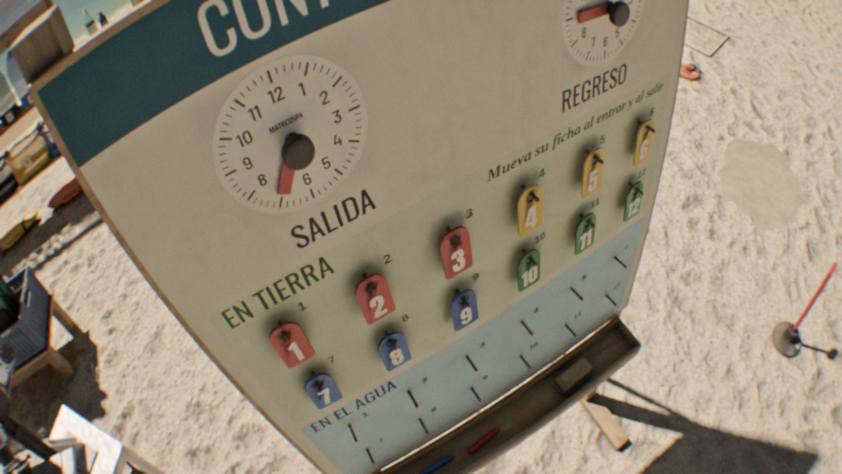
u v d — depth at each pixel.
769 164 2.295
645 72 0.699
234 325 0.587
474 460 1.100
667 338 1.812
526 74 0.584
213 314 0.559
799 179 2.191
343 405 0.825
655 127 0.805
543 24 0.548
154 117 0.386
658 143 0.843
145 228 0.444
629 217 0.899
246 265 0.543
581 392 1.129
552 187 0.749
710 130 2.541
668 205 2.242
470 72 0.541
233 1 0.365
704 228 2.115
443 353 0.882
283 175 0.492
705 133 2.530
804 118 2.506
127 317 2.317
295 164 0.463
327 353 0.715
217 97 0.411
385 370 0.821
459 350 0.905
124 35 0.327
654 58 0.690
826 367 1.512
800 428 1.399
